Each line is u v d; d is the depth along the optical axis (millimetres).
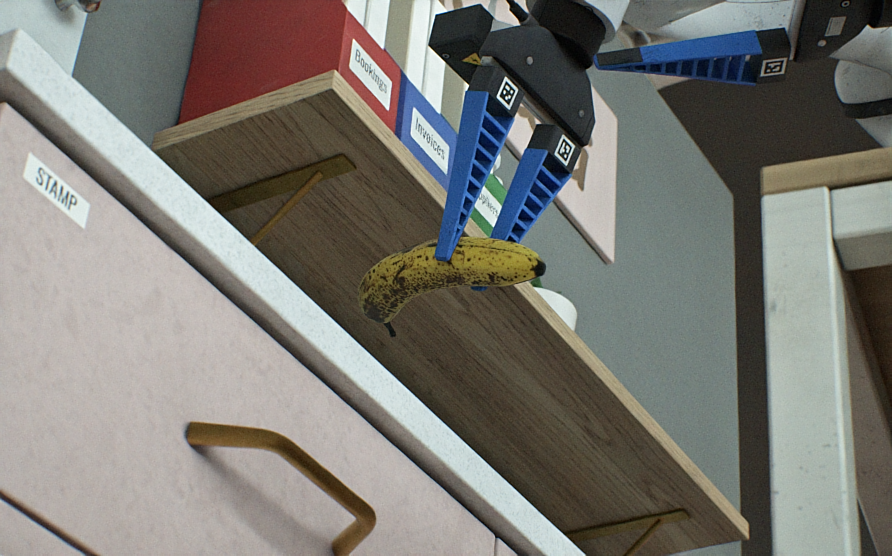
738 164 5504
